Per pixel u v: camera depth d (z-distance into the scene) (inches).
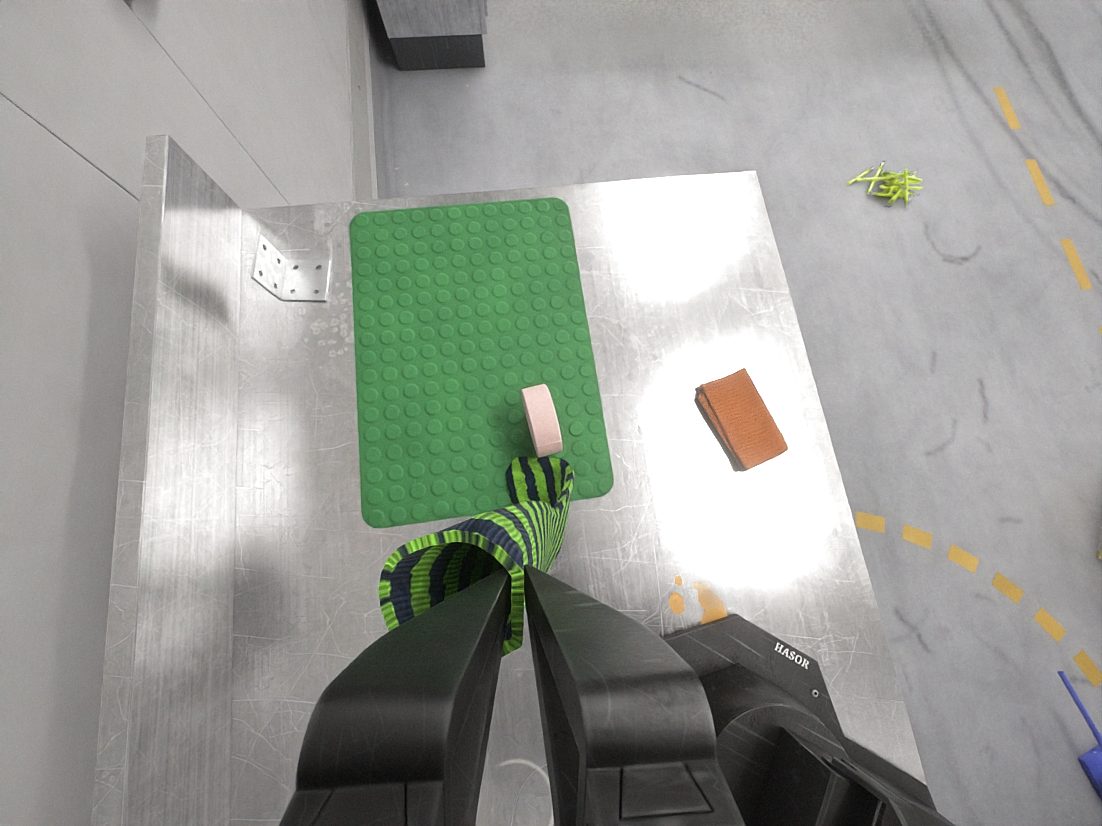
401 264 18.82
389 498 16.60
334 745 2.21
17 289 12.97
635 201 20.42
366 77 56.01
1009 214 65.59
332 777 2.17
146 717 11.72
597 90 66.00
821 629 16.61
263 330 17.89
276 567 15.90
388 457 16.94
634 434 17.88
